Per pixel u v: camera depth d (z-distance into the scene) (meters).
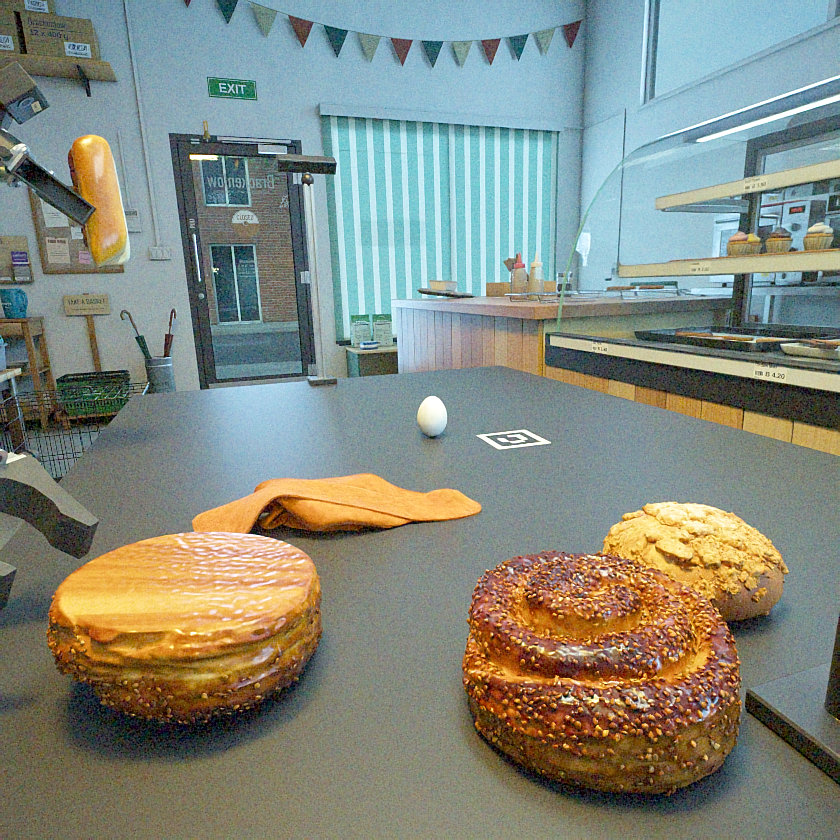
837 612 0.361
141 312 4.460
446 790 0.243
